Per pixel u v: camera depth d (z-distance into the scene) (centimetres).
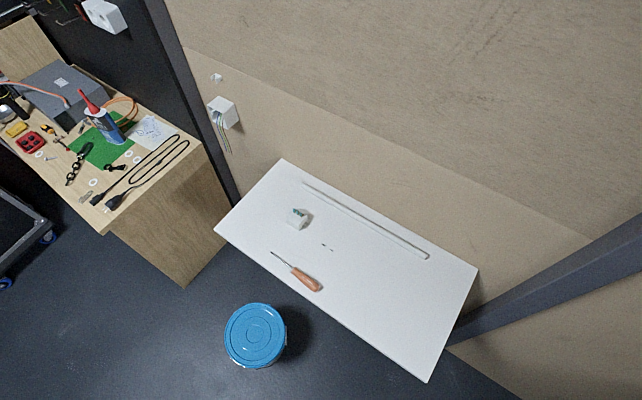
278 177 111.4
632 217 52.0
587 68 41.6
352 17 58.2
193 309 172.6
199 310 172.2
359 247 95.9
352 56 64.7
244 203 106.0
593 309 73.4
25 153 133.6
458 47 50.5
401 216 96.0
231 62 92.2
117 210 115.5
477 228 78.9
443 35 50.6
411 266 92.0
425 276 90.2
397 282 89.6
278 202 105.7
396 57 58.8
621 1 34.8
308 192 107.5
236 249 191.7
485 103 54.5
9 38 142.1
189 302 174.8
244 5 72.5
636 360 76.4
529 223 67.3
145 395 149.9
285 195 107.2
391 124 71.8
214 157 145.0
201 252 175.6
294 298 174.3
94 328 168.0
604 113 44.0
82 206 117.0
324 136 90.8
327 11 60.5
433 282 89.1
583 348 86.7
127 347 162.4
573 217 59.4
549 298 71.5
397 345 80.5
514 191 63.9
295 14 65.7
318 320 167.5
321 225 100.5
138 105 147.8
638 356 74.9
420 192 82.6
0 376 155.2
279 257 95.0
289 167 113.7
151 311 172.5
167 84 112.2
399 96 64.8
